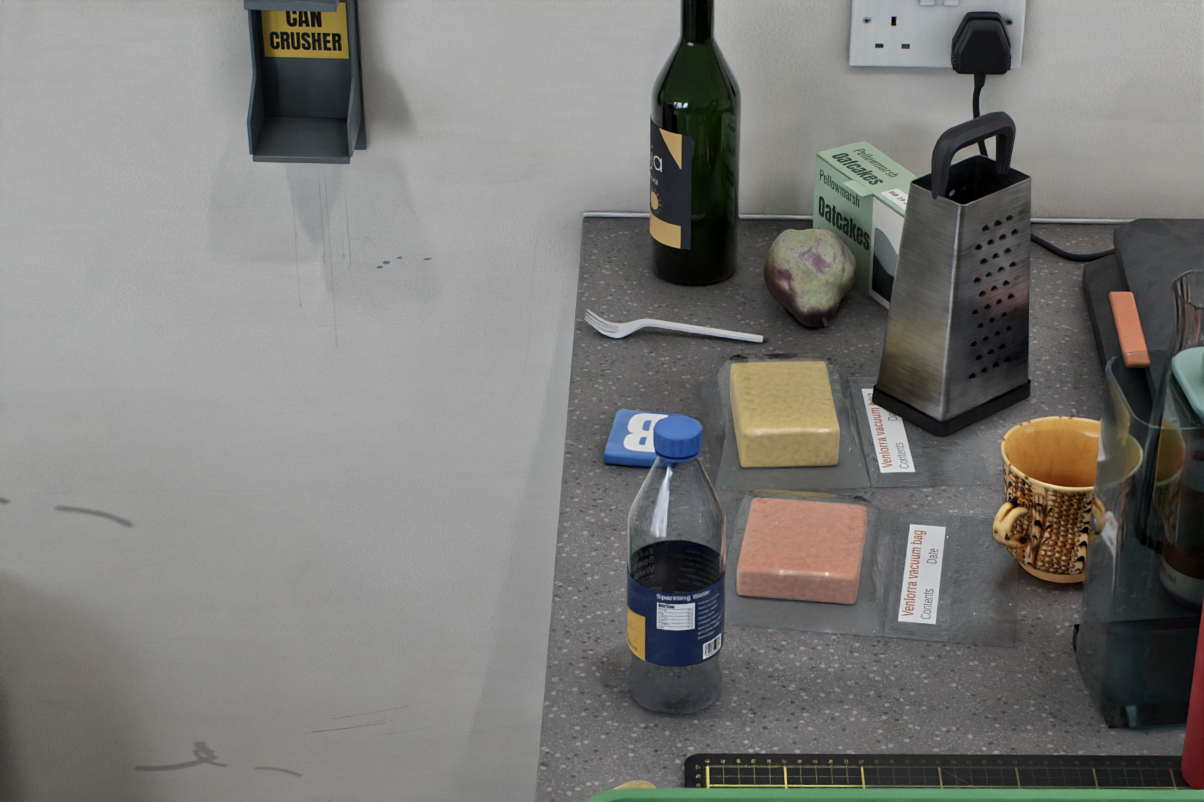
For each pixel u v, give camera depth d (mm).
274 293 2641
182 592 2815
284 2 2403
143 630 2839
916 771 1913
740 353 2392
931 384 2272
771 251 2423
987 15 2483
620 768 1914
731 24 2505
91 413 2707
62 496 2756
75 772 2931
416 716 2898
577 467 2234
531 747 2920
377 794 2950
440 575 2807
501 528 2779
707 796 1531
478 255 2622
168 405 2703
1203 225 2461
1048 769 1918
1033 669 2020
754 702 1980
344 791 2947
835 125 2557
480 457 2736
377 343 2670
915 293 2255
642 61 2523
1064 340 2422
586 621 2058
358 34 2502
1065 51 2522
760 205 2597
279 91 2529
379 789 2946
